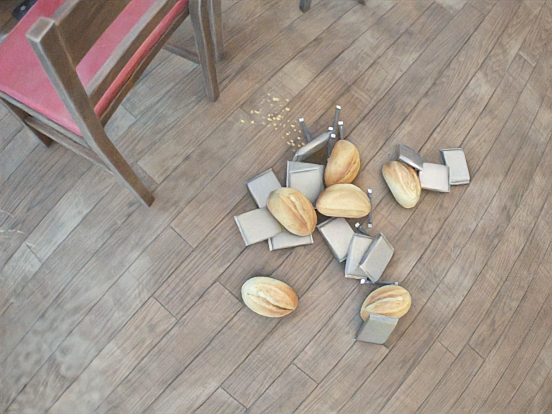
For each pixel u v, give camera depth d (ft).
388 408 3.478
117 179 3.796
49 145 3.809
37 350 3.329
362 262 3.596
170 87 4.068
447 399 3.528
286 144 4.014
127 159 3.851
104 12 1.557
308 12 4.445
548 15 5.015
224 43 4.250
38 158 3.777
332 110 4.147
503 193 4.108
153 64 4.121
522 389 3.588
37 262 3.534
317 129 4.080
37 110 2.410
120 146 3.876
